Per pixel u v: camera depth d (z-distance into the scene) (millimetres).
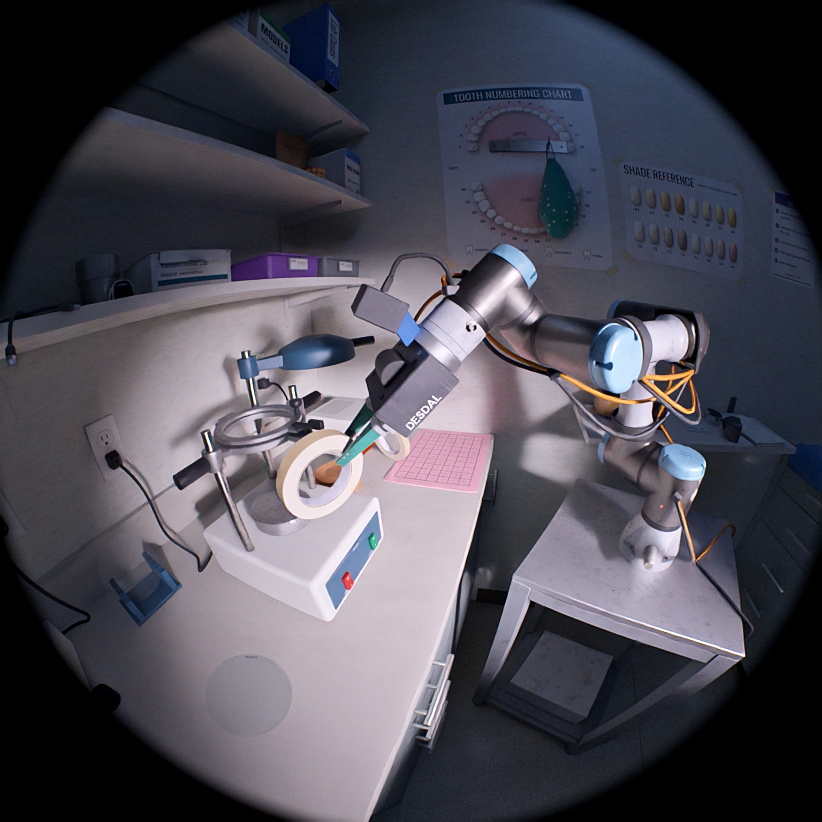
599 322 252
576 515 568
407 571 469
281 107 475
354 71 609
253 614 362
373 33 524
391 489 699
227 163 348
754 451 452
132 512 413
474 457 809
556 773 431
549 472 921
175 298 310
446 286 315
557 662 679
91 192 236
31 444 228
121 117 146
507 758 516
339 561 383
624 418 453
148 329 450
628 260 632
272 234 750
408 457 829
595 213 618
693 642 234
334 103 510
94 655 199
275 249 776
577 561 452
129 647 236
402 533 559
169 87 270
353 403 909
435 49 519
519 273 303
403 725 219
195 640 289
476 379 897
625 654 625
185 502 542
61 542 258
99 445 354
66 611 226
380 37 529
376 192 780
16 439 204
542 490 949
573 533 521
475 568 1144
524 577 443
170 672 226
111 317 234
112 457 366
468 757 540
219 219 559
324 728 209
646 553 375
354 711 235
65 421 290
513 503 999
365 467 794
